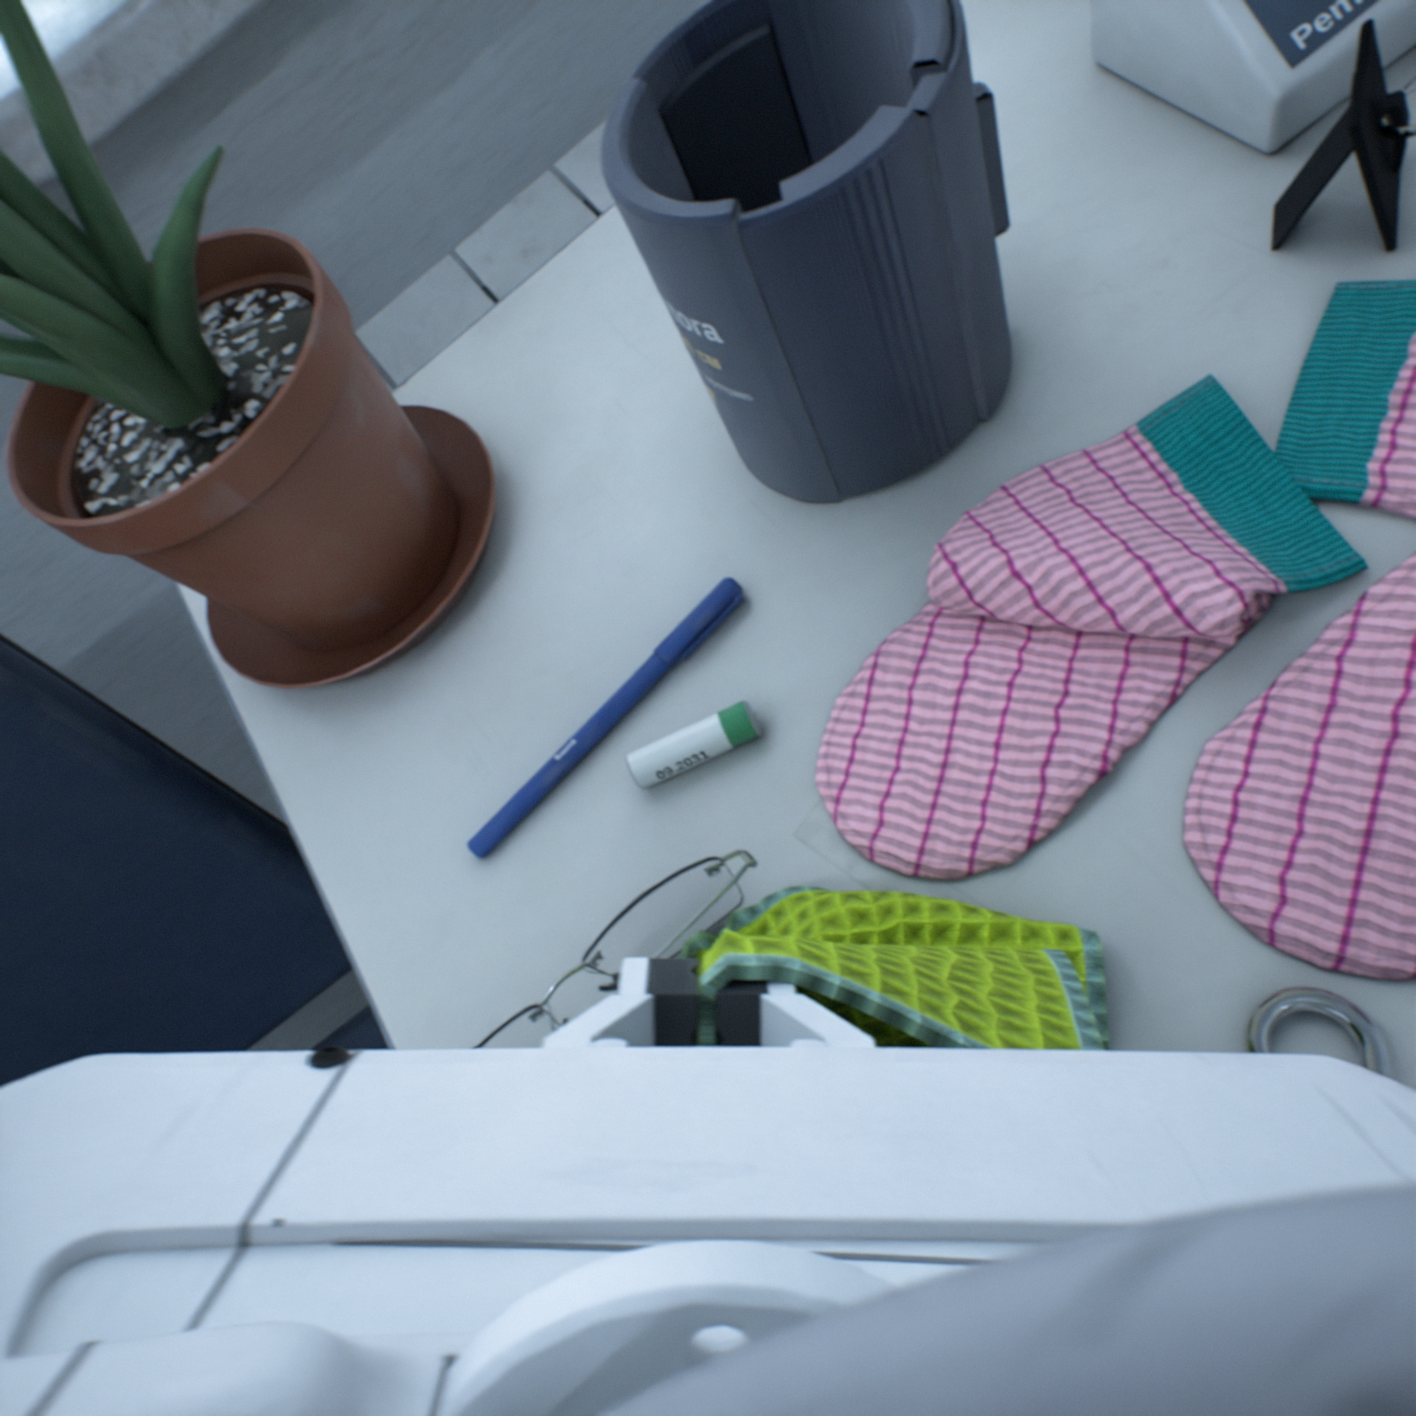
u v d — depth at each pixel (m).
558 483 0.493
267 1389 0.093
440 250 0.713
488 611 0.473
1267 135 0.419
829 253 0.328
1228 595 0.328
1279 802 0.316
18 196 0.358
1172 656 0.347
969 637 0.373
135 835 0.538
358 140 0.647
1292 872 0.307
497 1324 0.104
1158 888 0.322
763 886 0.368
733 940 0.206
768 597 0.421
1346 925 0.297
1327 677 0.326
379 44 0.624
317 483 0.410
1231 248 0.415
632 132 0.361
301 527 0.416
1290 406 0.372
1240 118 0.425
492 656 0.460
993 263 0.378
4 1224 0.127
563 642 0.450
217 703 0.846
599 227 0.565
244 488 0.386
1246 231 0.416
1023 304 0.439
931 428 0.401
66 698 0.496
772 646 0.410
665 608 0.438
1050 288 0.438
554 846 0.406
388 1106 0.147
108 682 0.785
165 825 0.541
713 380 0.397
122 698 0.799
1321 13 0.406
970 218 0.349
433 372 0.562
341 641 0.483
